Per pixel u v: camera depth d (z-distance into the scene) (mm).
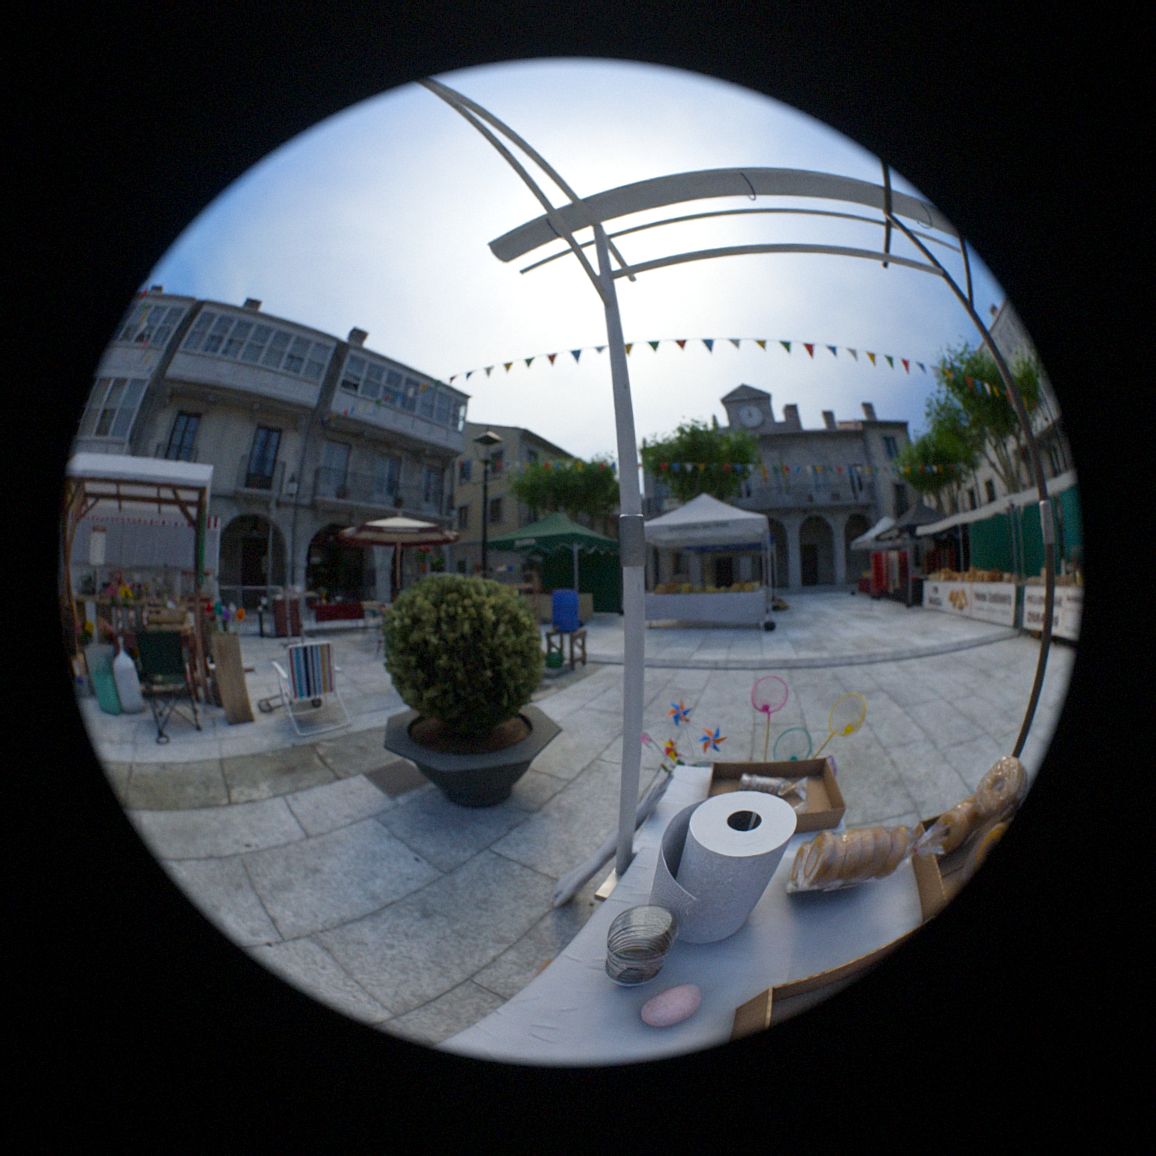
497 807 1466
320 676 2143
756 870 187
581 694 3537
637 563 499
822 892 187
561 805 1514
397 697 3138
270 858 515
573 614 4739
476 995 238
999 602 1893
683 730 2415
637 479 514
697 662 4324
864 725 1668
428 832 1151
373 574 7637
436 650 1342
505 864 1000
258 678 2736
